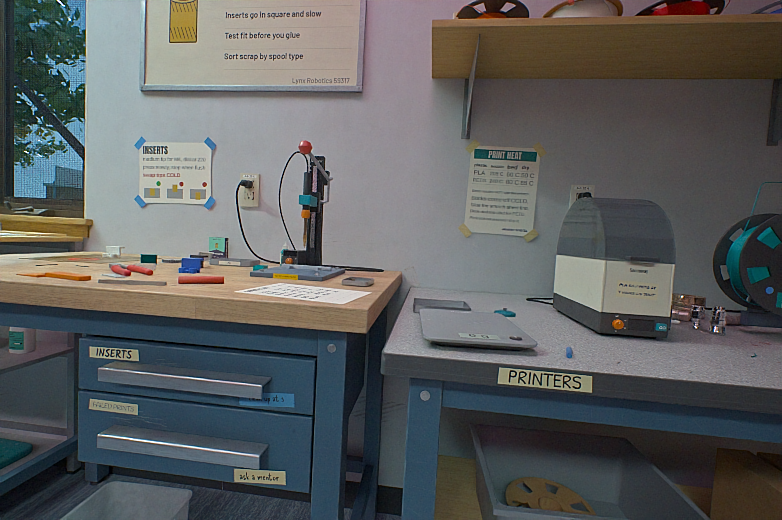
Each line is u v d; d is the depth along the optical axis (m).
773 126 1.034
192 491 1.288
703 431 0.495
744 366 0.520
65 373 1.361
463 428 1.188
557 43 0.908
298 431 0.612
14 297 0.618
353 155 1.190
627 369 0.479
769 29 0.807
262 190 1.234
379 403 1.144
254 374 0.617
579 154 1.106
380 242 1.193
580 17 0.827
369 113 1.178
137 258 1.126
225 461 0.594
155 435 0.628
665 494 0.787
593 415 0.512
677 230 1.083
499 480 0.977
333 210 1.207
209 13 1.221
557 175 1.117
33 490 1.252
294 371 0.608
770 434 0.485
